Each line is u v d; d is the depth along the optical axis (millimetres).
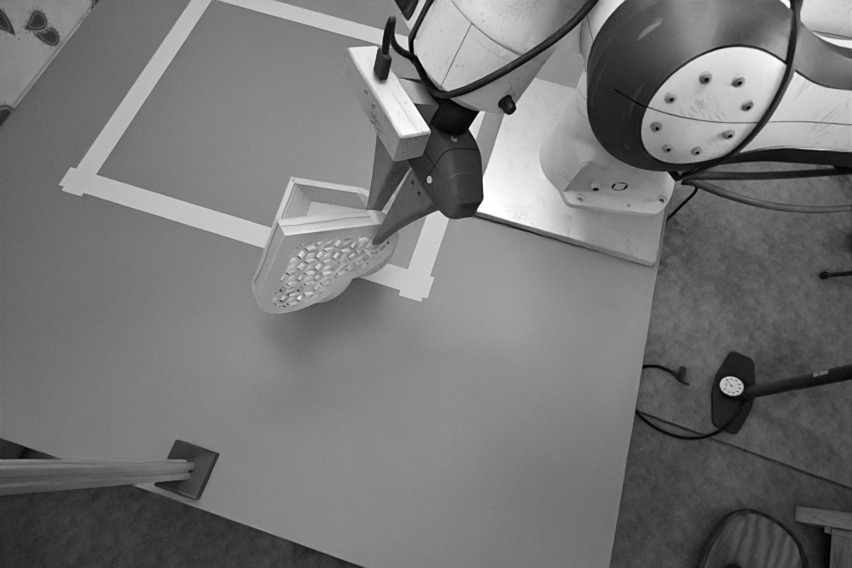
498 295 710
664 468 1335
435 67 320
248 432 632
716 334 1475
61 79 822
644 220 743
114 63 837
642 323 702
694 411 1391
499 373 670
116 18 873
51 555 1215
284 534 592
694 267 1551
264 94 824
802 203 1648
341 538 593
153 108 807
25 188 747
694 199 1640
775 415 1395
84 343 666
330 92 830
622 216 745
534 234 747
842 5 415
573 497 617
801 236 1603
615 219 742
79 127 789
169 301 691
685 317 1491
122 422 632
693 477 1329
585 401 660
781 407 1403
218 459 620
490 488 618
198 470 603
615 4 258
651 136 245
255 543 1239
